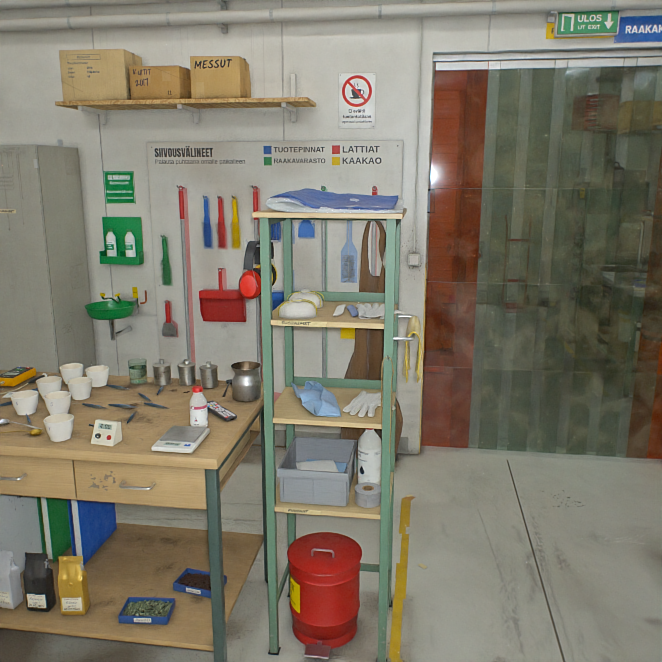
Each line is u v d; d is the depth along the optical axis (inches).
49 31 151.82
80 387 95.23
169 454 77.28
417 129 143.96
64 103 142.76
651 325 215.65
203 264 158.69
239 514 133.07
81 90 141.77
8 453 79.99
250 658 93.23
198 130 151.93
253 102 137.29
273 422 85.88
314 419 85.27
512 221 342.58
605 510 134.79
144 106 145.20
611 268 246.78
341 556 95.13
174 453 77.56
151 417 89.18
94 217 160.61
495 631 98.82
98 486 80.42
